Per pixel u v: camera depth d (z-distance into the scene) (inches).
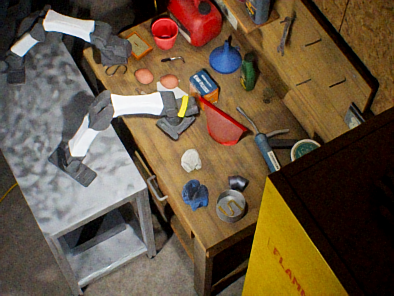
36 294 138.80
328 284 77.17
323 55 97.94
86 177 113.78
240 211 109.78
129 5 169.00
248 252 134.05
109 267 135.73
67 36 165.02
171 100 104.16
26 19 127.41
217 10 119.18
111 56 111.64
